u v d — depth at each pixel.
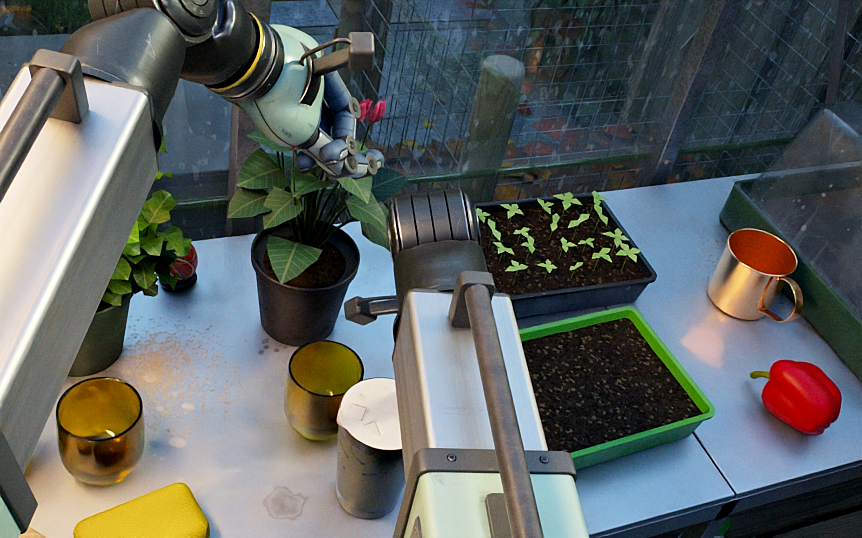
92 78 0.525
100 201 0.488
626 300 1.277
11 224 0.466
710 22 1.353
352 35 0.683
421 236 0.709
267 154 1.024
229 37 0.627
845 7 1.403
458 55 3.371
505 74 1.413
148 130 0.541
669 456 1.106
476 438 0.548
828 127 1.582
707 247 1.406
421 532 0.503
